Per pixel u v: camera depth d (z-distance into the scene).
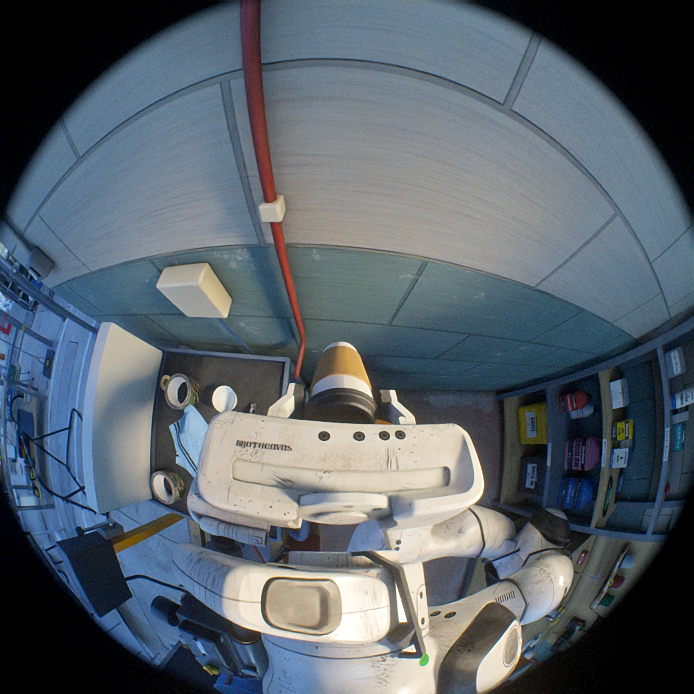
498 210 0.179
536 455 1.035
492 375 0.945
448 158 0.137
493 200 0.168
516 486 1.082
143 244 0.221
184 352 0.576
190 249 0.256
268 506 0.099
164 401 0.533
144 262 0.260
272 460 0.124
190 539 0.892
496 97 0.061
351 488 0.118
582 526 0.377
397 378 1.042
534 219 0.171
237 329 0.551
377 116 0.109
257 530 0.095
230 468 0.113
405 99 0.089
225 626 0.231
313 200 0.202
